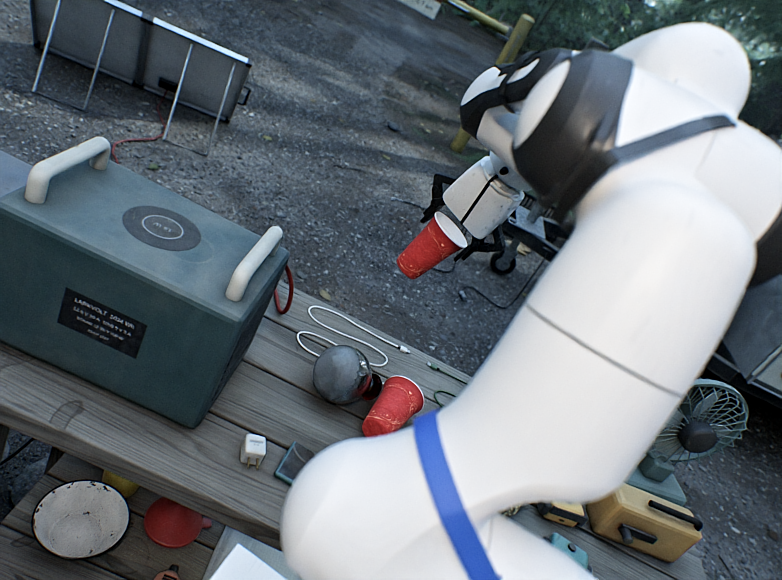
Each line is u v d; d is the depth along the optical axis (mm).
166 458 877
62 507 1249
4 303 862
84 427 862
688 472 3033
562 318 386
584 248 395
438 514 395
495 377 412
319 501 420
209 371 857
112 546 1190
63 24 3386
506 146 832
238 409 1000
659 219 371
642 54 511
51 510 1229
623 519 1107
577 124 424
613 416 376
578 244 402
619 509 1097
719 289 369
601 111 421
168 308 820
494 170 998
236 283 820
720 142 432
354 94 5544
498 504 393
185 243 887
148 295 816
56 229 800
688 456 1239
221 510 865
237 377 1053
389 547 404
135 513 1324
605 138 413
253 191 3352
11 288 848
